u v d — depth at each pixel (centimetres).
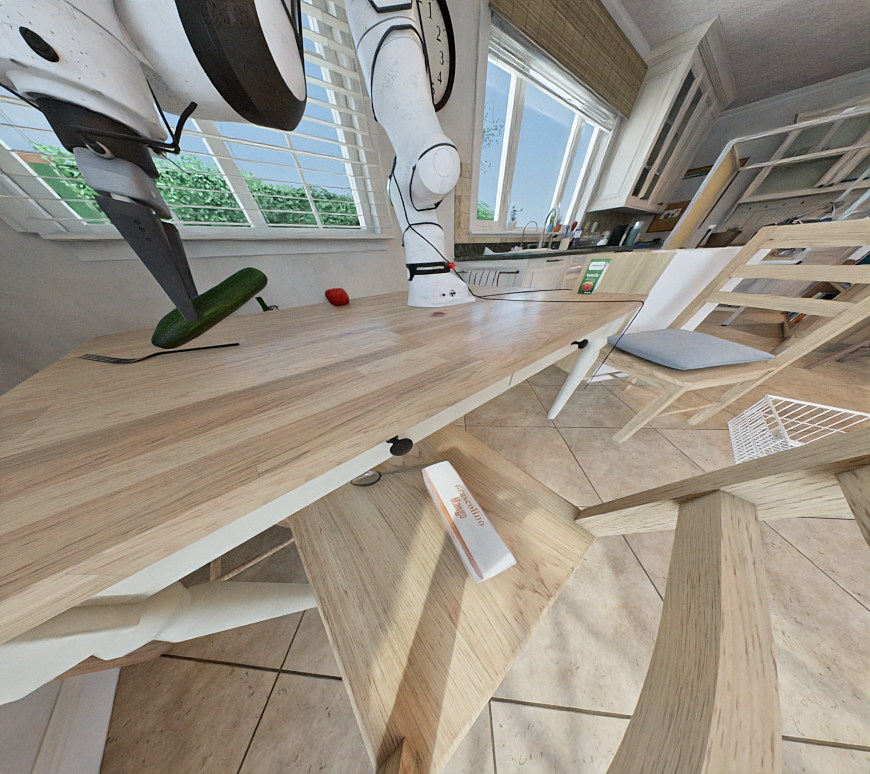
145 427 21.1
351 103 92.3
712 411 94.7
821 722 39.2
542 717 41.0
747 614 11.5
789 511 15.1
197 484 15.2
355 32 33.8
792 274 70.0
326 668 47.3
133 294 85.5
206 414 22.5
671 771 8.7
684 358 70.3
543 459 91.6
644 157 193.2
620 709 41.3
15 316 73.3
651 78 171.2
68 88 15.3
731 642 10.8
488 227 178.1
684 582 14.7
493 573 22.2
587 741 38.8
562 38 120.3
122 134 16.9
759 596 12.1
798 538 63.2
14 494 15.2
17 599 10.4
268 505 22.1
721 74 186.8
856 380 128.9
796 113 212.2
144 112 17.5
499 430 108.0
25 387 30.5
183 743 40.6
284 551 67.1
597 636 49.2
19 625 11.2
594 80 146.8
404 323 50.1
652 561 60.3
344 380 27.4
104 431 20.9
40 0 13.1
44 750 36.4
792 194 236.3
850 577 55.5
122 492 14.9
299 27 22.4
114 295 83.0
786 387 126.5
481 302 67.2
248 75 18.5
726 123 252.3
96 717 42.0
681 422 106.3
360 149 102.4
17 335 75.5
